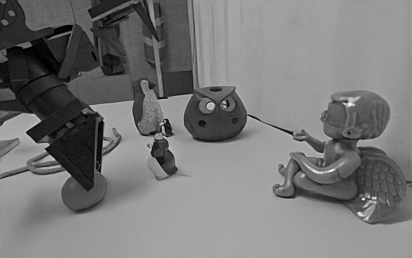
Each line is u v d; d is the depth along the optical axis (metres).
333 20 0.399
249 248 0.229
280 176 0.360
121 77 1.746
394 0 0.313
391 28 0.320
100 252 0.234
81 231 0.266
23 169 0.426
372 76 0.361
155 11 1.667
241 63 0.778
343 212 0.271
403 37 0.297
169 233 0.255
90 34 1.704
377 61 0.350
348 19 0.376
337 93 0.276
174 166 0.385
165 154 0.370
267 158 0.425
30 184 0.382
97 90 1.706
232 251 0.226
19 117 0.932
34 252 0.239
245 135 0.557
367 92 0.258
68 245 0.246
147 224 0.271
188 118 0.517
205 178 0.368
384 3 0.329
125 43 1.801
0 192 0.362
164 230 0.260
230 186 0.340
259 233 0.247
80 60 0.329
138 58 1.863
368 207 0.259
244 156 0.440
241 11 0.705
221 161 0.425
